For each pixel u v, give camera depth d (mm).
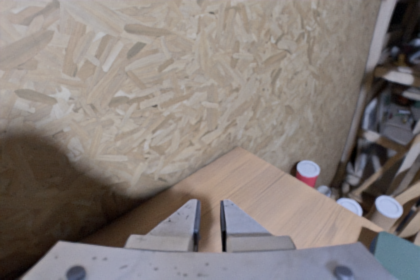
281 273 63
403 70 924
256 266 67
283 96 566
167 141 379
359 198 1307
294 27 482
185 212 121
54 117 243
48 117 238
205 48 350
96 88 265
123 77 283
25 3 180
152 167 380
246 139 532
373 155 1513
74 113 258
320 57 626
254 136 549
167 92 339
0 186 226
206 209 374
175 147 396
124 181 352
